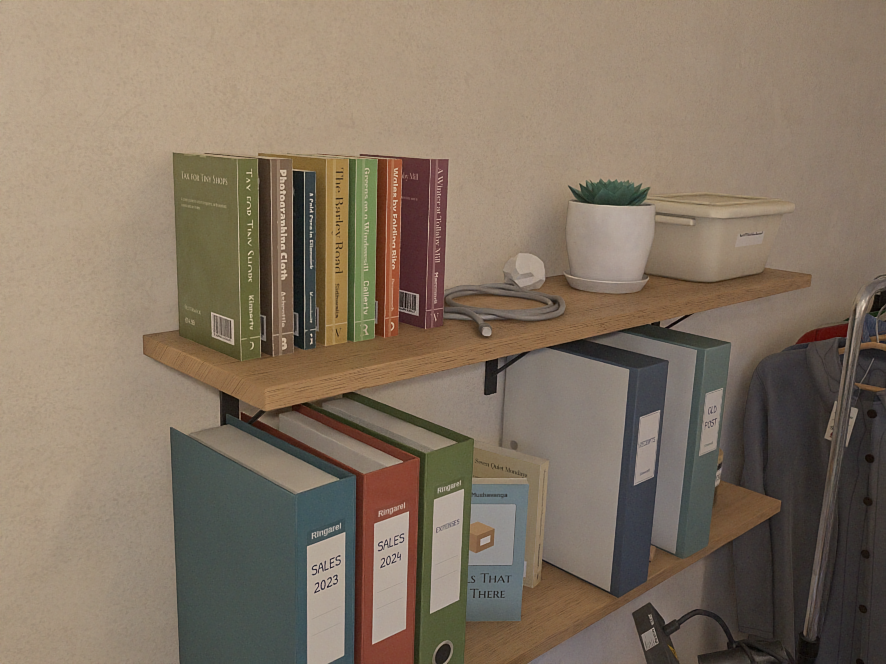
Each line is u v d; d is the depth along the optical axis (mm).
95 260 861
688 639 1972
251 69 939
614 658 1750
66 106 814
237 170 782
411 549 897
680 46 1495
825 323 2169
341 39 1012
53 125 809
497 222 1259
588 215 1214
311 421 1004
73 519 897
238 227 794
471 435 1310
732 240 1346
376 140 1076
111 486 920
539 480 1207
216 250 829
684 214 1317
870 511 1682
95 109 833
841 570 1771
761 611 1868
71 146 824
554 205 1341
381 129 1078
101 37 824
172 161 897
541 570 1297
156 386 934
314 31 985
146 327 913
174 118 890
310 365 817
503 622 1157
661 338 1323
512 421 1329
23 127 792
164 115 882
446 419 1264
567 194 1358
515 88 1231
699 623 1996
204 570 930
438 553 934
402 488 871
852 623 1774
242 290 810
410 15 1076
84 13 809
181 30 877
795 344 1943
